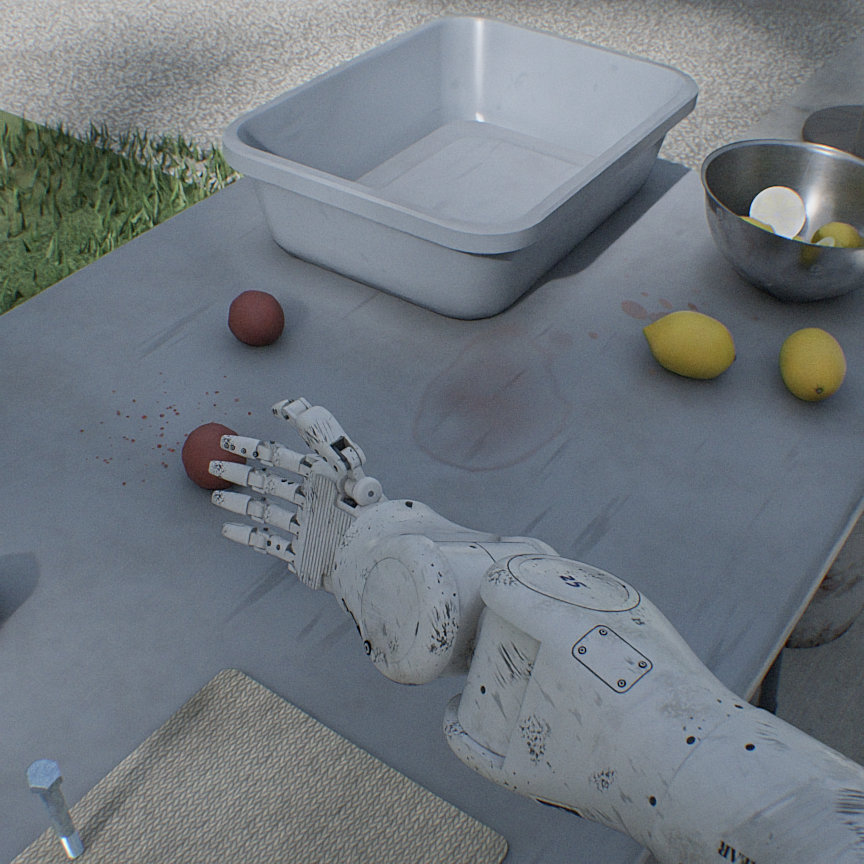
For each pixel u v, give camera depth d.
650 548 0.865
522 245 0.978
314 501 0.719
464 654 0.572
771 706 1.603
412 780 0.705
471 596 0.570
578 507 0.896
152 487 0.897
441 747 0.725
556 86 1.326
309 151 1.194
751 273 1.088
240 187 1.265
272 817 0.676
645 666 0.485
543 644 0.502
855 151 2.099
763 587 0.837
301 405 0.708
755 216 1.163
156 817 0.672
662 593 0.830
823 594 1.634
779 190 1.152
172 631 0.789
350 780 0.699
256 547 0.783
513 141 1.363
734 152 1.163
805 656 1.717
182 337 1.048
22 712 0.730
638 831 0.466
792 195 1.148
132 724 0.728
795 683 1.677
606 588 0.545
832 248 1.018
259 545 0.782
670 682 0.479
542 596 0.515
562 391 1.006
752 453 0.951
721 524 0.886
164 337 1.048
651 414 0.986
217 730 0.723
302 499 0.754
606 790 0.476
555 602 0.512
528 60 1.332
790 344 0.995
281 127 1.147
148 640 0.782
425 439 0.951
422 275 1.050
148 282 1.116
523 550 0.612
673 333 0.997
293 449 0.937
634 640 0.499
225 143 1.073
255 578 0.829
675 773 0.449
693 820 0.436
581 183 1.029
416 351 1.043
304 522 0.737
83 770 0.699
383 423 0.965
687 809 0.439
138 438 0.941
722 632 0.803
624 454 0.945
